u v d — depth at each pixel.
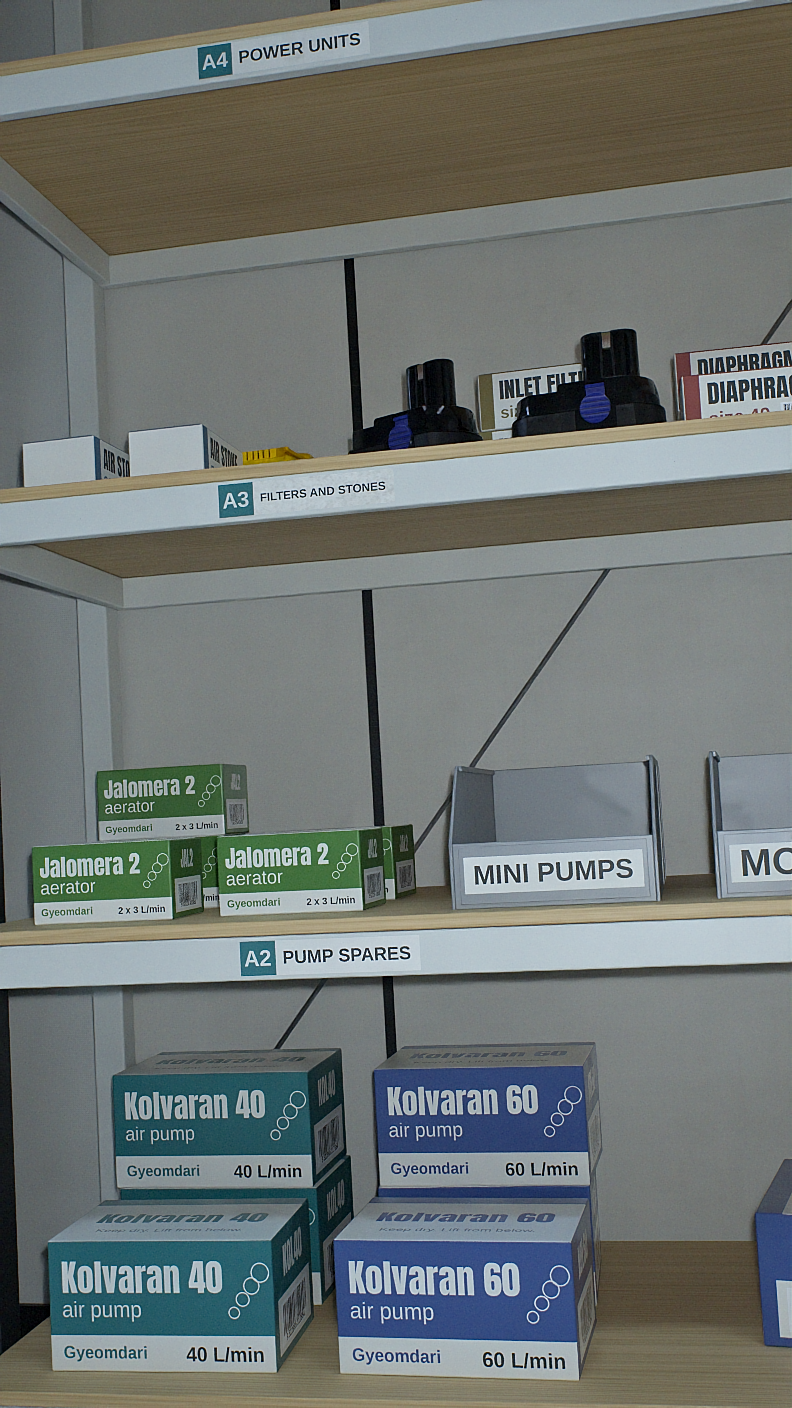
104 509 1.313
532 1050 1.531
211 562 1.701
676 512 1.553
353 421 1.758
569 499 1.457
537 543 1.677
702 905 1.197
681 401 1.322
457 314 1.739
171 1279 1.312
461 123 1.504
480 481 1.250
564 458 1.237
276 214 1.705
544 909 1.222
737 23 1.338
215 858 1.501
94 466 1.382
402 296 1.753
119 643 1.796
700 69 1.419
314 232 1.750
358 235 1.739
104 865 1.362
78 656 1.805
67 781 1.798
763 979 1.630
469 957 1.228
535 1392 1.220
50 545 1.547
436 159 1.584
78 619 1.755
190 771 1.513
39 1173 1.776
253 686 1.761
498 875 1.265
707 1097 1.634
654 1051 1.647
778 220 1.675
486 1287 1.258
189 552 1.630
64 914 1.367
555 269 1.720
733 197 1.658
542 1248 1.250
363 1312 1.280
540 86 1.435
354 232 1.740
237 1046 1.739
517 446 1.248
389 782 1.722
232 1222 1.362
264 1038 1.733
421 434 1.352
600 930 1.209
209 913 1.410
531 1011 1.676
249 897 1.346
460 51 1.287
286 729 1.750
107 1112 1.712
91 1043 1.773
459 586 1.720
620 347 1.318
